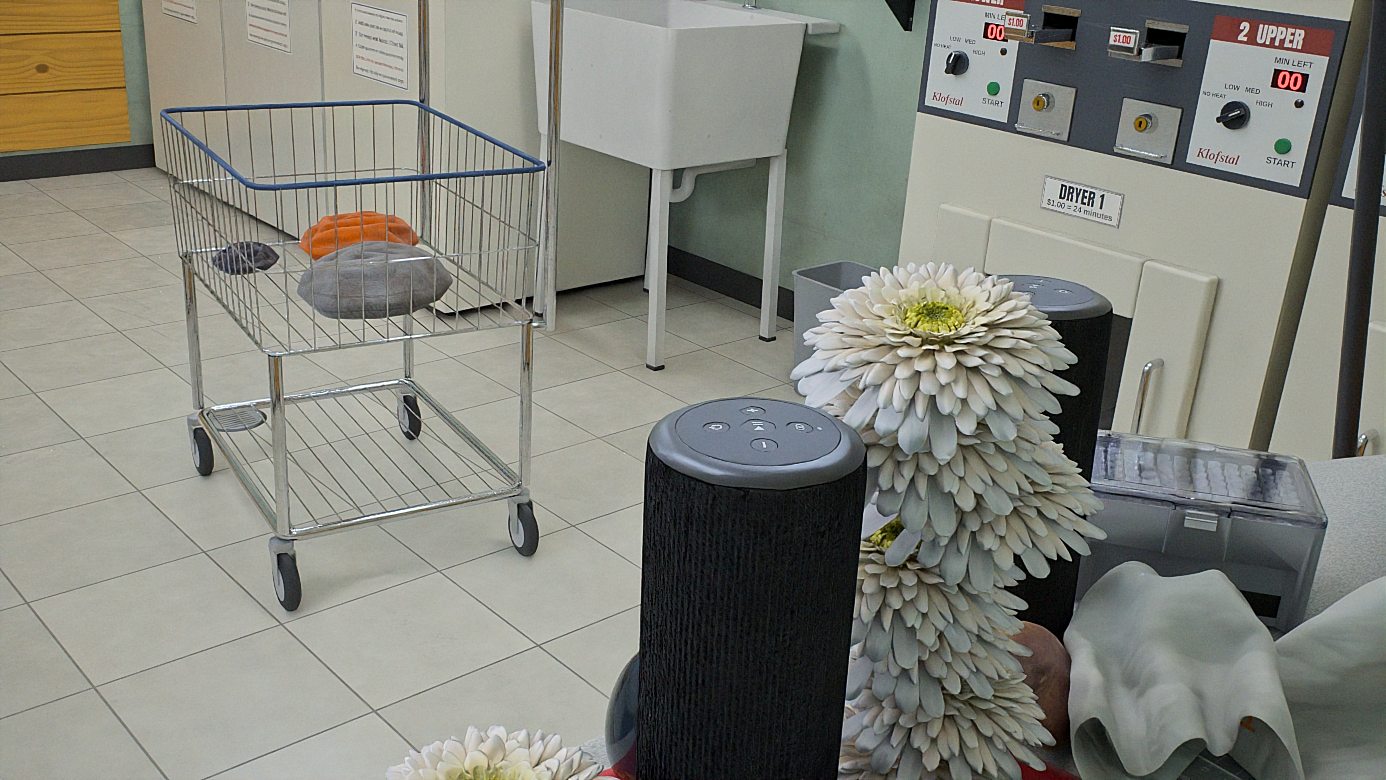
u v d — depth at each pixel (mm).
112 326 3498
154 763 1894
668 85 3175
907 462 458
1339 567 777
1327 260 1853
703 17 3689
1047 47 2108
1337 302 1855
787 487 401
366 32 3693
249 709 2023
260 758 1919
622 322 3790
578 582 2435
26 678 2059
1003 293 473
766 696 427
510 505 2494
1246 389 1979
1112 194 2074
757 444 418
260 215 4436
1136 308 2046
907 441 442
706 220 4086
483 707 2066
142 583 2336
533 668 2172
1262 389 1963
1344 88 1826
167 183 4902
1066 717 590
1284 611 693
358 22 3714
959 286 486
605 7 3647
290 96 4105
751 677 424
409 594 2359
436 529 2587
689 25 3734
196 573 2379
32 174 4827
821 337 471
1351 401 1386
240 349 3404
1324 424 1903
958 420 441
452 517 2637
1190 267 2005
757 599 414
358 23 3716
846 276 3400
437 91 3489
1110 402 2775
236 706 2028
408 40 3543
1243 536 683
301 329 3568
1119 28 1886
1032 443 487
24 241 4134
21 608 2238
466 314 3767
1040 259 2154
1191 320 1982
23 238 4162
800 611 418
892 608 483
